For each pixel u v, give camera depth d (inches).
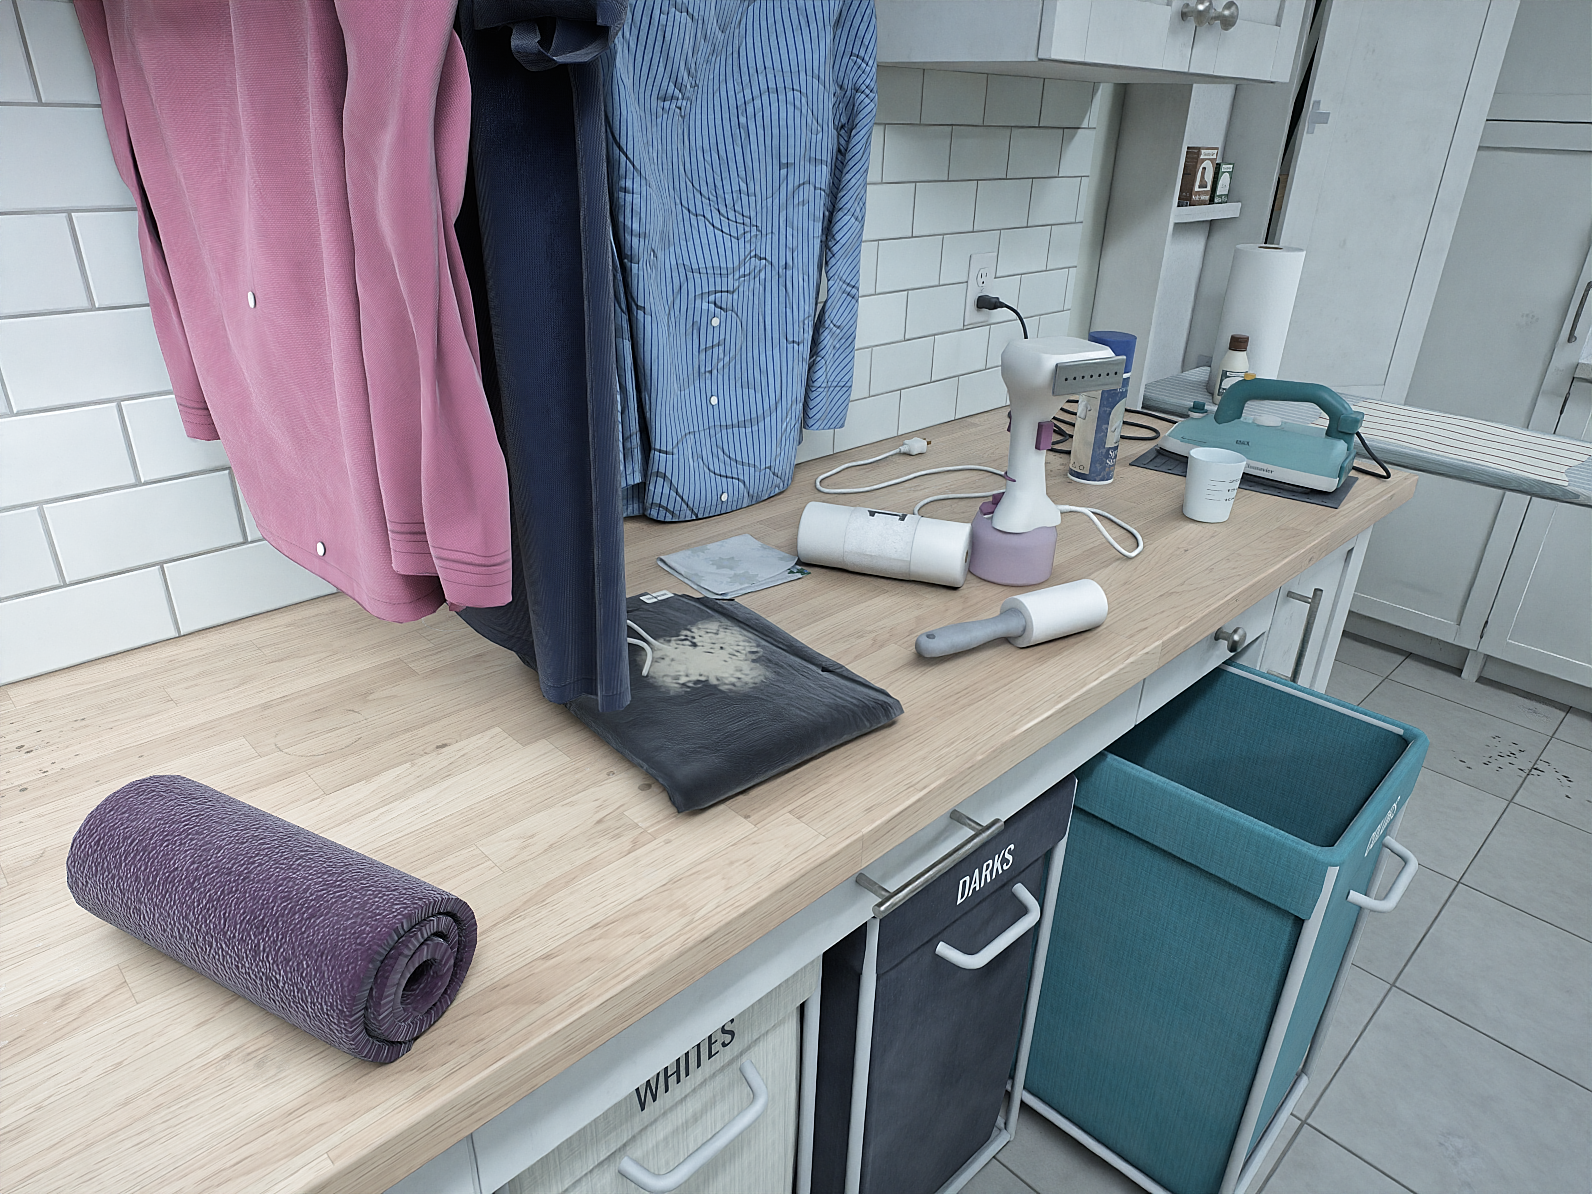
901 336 63.43
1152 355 87.25
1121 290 76.60
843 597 44.25
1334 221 84.15
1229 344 75.71
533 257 25.87
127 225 33.81
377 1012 21.18
